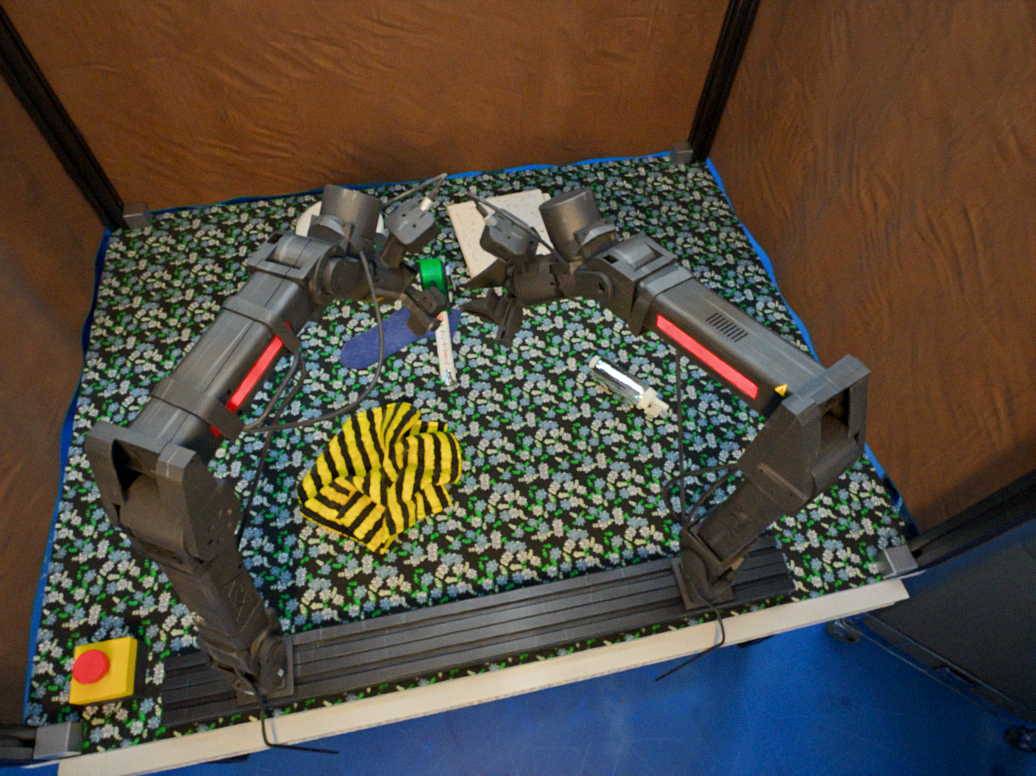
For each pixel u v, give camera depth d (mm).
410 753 1382
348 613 863
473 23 1088
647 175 1376
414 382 1068
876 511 972
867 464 1015
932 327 862
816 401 485
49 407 967
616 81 1243
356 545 915
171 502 459
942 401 862
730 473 604
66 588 864
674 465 1002
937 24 762
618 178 1367
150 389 1042
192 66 1048
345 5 1013
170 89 1066
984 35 709
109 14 945
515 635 825
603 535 936
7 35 899
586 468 994
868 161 919
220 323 526
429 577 894
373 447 994
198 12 973
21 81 962
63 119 1033
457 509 950
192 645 832
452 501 957
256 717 790
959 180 774
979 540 789
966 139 756
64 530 908
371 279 645
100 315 1120
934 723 1446
